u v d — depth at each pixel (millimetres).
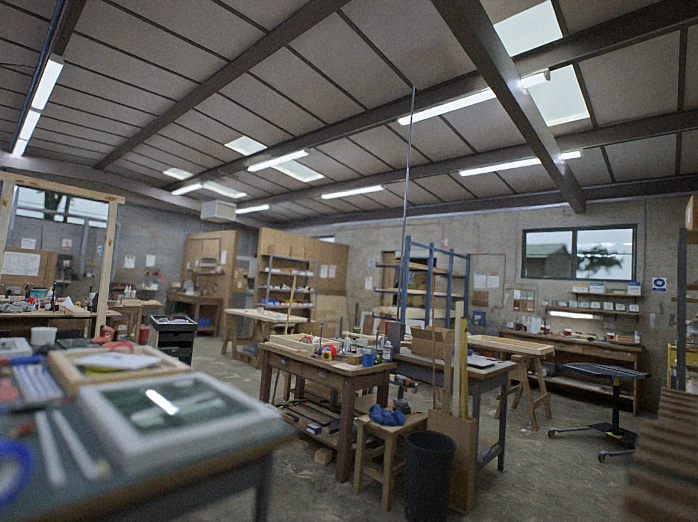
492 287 6478
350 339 3387
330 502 2182
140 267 8904
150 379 1403
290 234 7663
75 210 7976
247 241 11152
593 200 5519
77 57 3775
